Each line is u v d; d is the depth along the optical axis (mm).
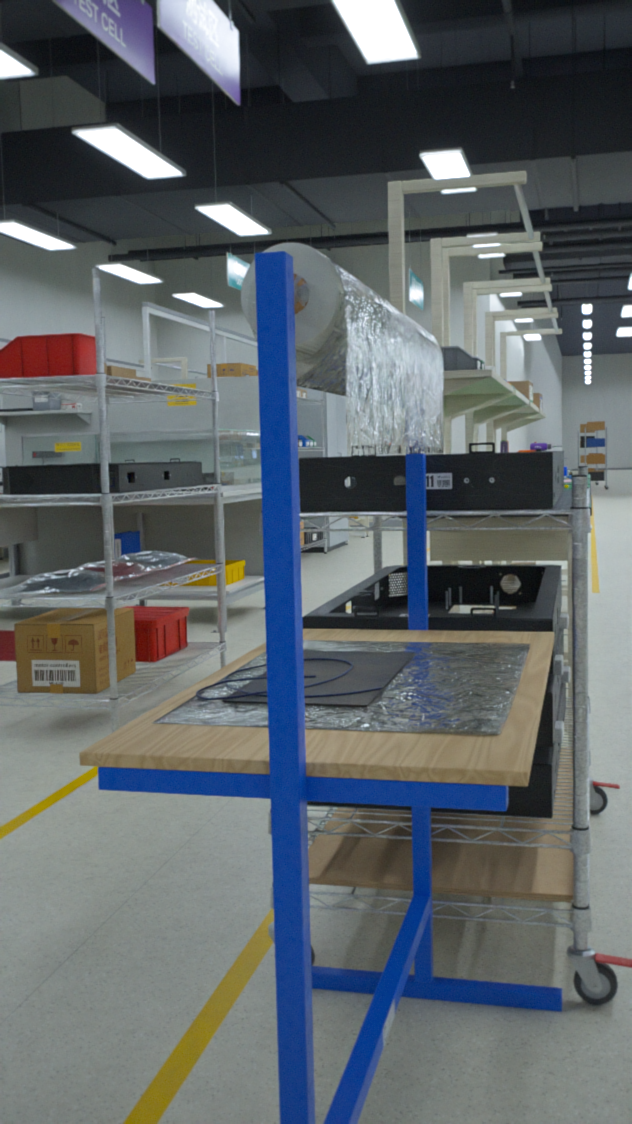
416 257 14493
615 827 2831
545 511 1863
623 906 2340
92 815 3030
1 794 3243
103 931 2279
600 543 11425
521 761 1080
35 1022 1915
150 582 4243
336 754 1121
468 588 2907
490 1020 1884
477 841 1944
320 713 1302
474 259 14320
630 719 3957
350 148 9291
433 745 1147
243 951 2170
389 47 5947
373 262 14632
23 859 2706
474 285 5156
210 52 4329
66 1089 1708
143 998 1991
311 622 2039
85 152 9849
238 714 1307
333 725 1243
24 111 11831
